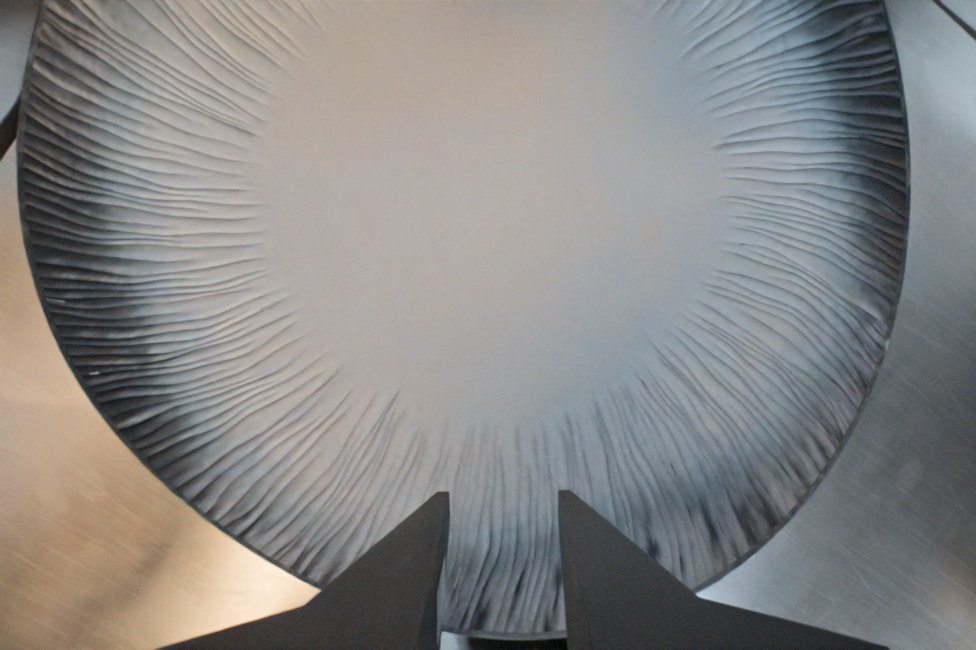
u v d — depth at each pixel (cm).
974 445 30.2
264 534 21.3
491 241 23.9
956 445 30.1
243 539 21.0
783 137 22.5
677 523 22.2
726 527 21.8
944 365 29.5
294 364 22.7
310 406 22.8
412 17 22.0
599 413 23.9
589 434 23.7
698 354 23.5
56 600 28.5
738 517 21.9
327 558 21.7
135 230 20.7
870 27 21.0
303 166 22.5
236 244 22.1
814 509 30.2
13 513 27.9
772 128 22.5
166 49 20.4
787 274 22.9
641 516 22.5
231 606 29.1
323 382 23.0
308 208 22.7
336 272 23.2
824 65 21.7
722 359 23.4
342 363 23.2
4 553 28.1
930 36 27.3
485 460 23.5
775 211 22.9
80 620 28.7
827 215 22.5
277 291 22.6
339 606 9.2
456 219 23.7
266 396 22.3
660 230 23.7
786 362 22.8
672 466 23.0
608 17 22.2
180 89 20.8
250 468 21.7
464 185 23.6
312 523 22.0
